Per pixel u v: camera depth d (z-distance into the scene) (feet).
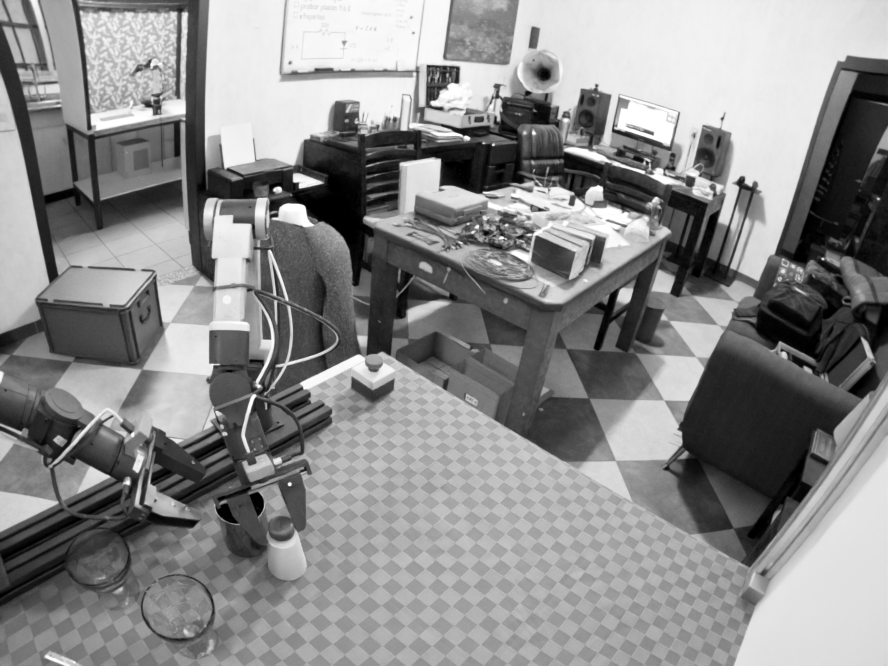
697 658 2.196
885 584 1.316
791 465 5.693
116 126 10.794
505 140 13.186
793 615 1.833
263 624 2.196
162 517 1.911
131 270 7.988
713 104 12.656
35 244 7.180
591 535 2.927
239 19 8.246
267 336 6.626
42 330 7.845
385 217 9.709
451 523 2.918
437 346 8.663
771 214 12.670
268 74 9.369
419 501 3.031
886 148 21.662
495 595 2.531
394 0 10.600
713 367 6.085
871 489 1.764
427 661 2.165
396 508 2.964
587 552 2.816
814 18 10.050
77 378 7.024
